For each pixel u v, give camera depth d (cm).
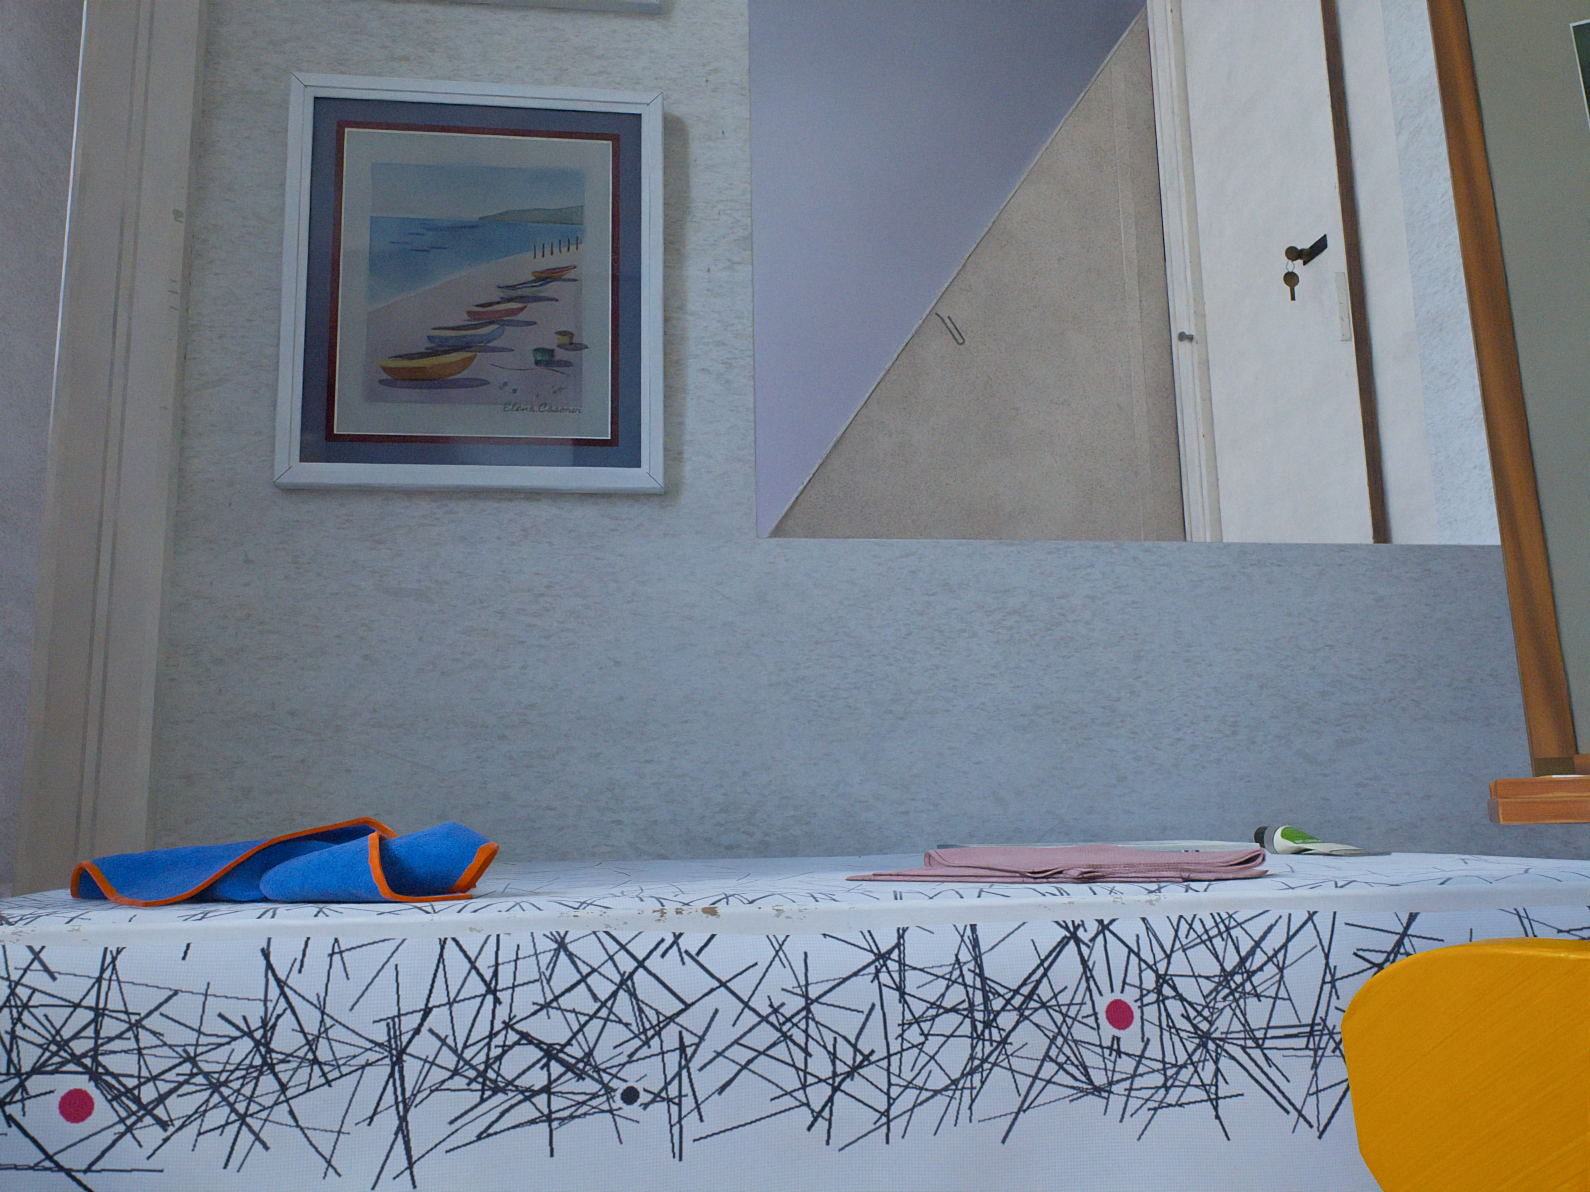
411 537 116.3
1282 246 194.3
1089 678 122.3
